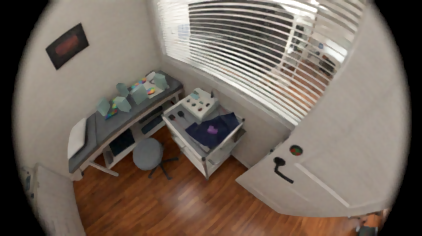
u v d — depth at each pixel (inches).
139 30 37.54
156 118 57.85
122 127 37.07
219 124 30.62
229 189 46.86
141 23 35.76
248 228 34.64
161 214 38.19
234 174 51.33
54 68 13.48
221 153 39.48
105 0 15.95
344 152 7.50
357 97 4.52
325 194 12.15
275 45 41.75
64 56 15.60
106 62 34.61
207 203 42.90
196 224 36.61
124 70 44.56
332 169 9.73
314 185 13.81
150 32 42.32
